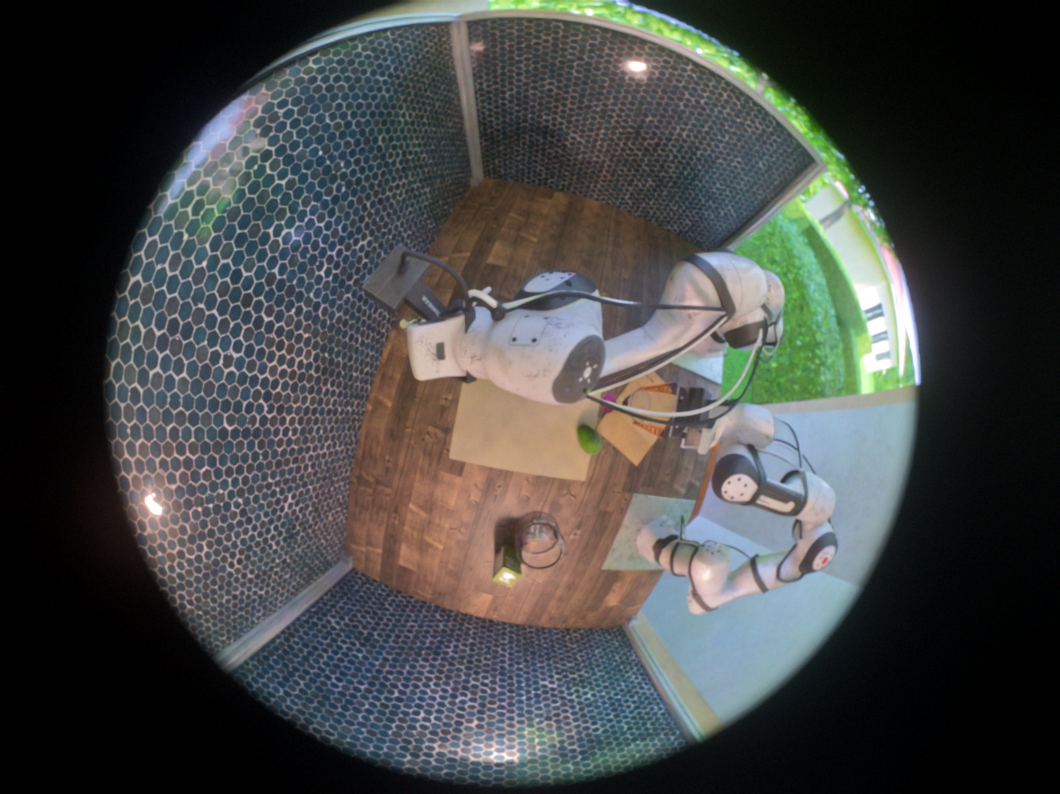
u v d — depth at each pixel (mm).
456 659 380
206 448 154
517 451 706
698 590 308
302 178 189
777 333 329
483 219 805
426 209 641
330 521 568
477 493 692
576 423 715
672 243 805
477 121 507
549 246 788
